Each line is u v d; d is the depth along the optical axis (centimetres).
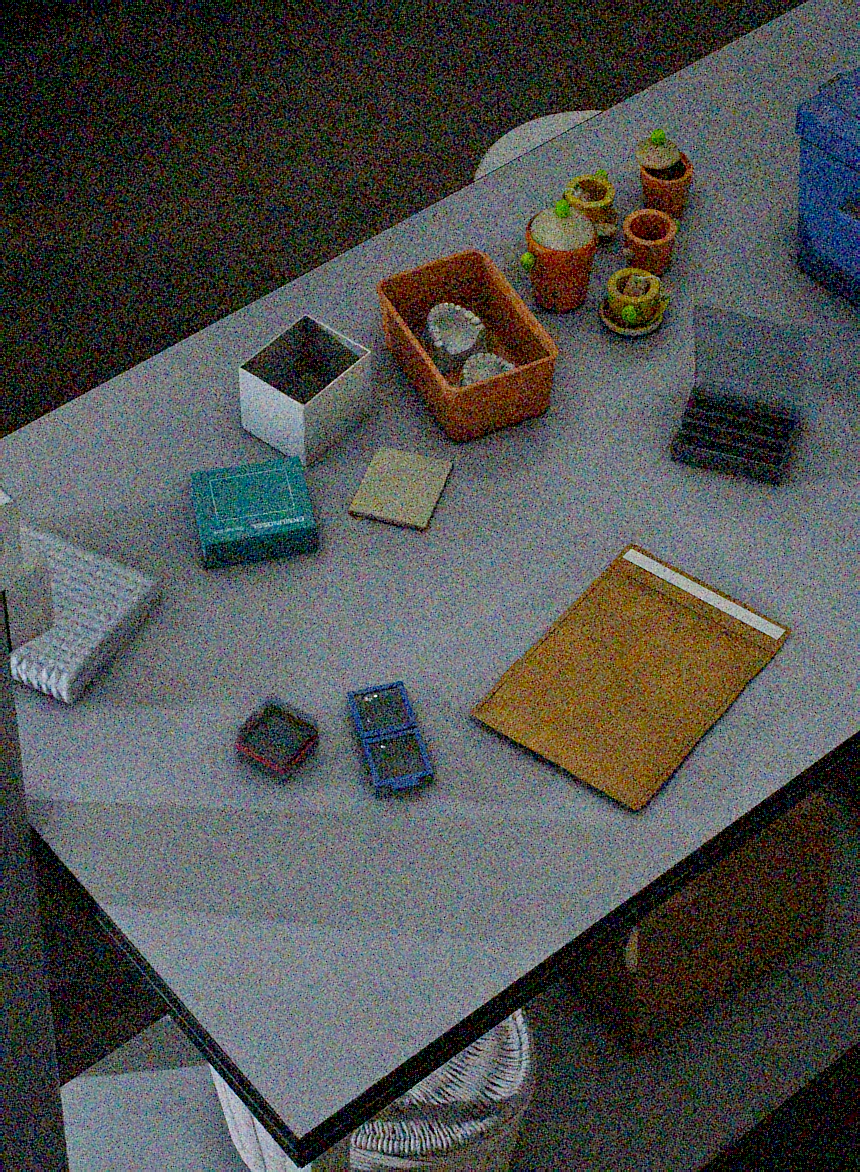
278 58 489.3
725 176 305.1
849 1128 327.8
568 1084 299.1
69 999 343.0
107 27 497.1
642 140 299.6
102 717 248.6
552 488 269.3
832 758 244.8
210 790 242.2
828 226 286.8
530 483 269.9
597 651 252.2
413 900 233.1
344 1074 220.6
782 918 306.3
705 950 300.3
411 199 459.3
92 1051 337.3
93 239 452.8
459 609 257.7
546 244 283.9
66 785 242.8
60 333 435.6
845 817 325.5
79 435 275.9
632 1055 301.4
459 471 271.3
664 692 248.4
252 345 285.5
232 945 230.0
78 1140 294.9
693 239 297.1
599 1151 293.0
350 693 248.2
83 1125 296.3
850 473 270.3
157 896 233.8
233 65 488.0
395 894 233.6
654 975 296.7
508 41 492.1
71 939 349.7
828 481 269.5
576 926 230.9
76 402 279.5
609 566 261.1
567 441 274.2
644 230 293.5
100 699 250.1
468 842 237.5
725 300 289.6
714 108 314.3
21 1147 253.5
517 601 258.3
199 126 475.0
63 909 353.1
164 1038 304.3
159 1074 300.9
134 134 473.6
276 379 278.0
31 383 427.1
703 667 250.7
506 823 239.0
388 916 231.9
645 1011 298.8
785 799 242.4
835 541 263.5
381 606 258.1
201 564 262.5
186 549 264.0
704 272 293.1
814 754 244.2
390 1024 224.0
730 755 244.2
